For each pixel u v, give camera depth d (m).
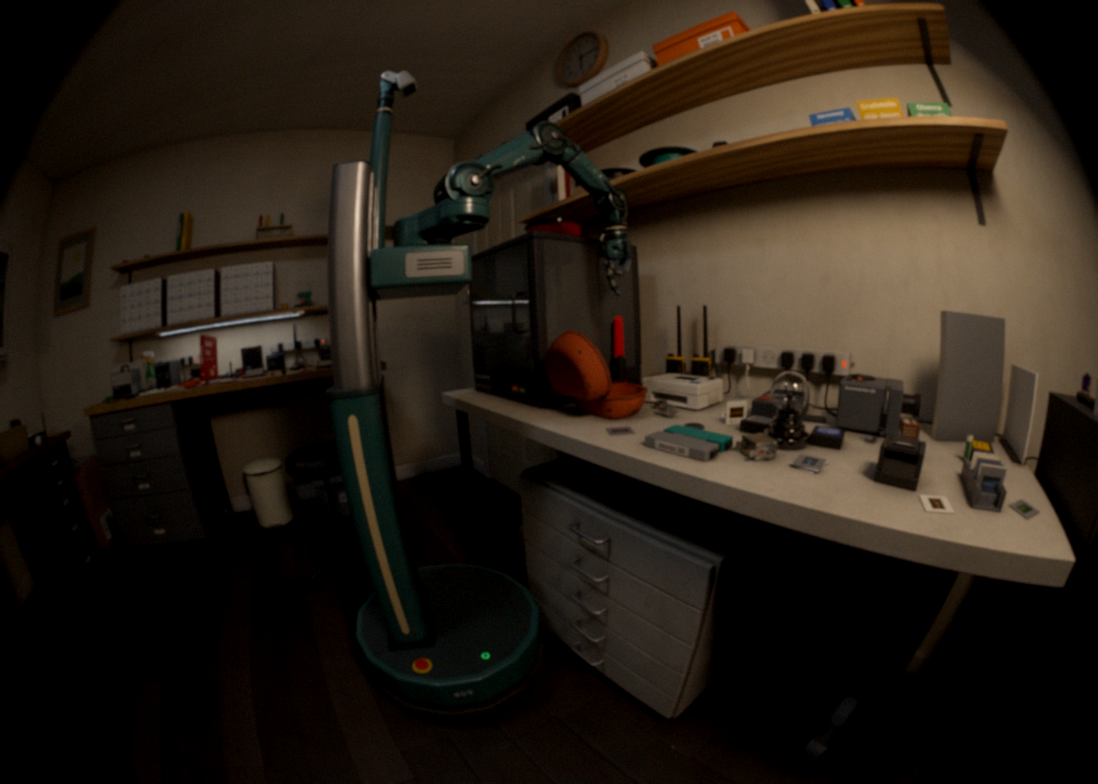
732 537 0.618
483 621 0.863
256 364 1.697
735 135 0.865
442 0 0.921
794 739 0.475
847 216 0.672
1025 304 0.287
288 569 1.293
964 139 0.255
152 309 1.193
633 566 0.704
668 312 1.203
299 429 1.998
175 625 0.684
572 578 0.886
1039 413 0.266
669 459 0.580
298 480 2.003
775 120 0.748
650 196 1.076
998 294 0.357
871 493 0.357
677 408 0.913
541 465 1.072
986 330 0.354
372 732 0.605
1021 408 0.264
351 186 0.596
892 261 0.599
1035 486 0.170
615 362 1.071
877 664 0.493
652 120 1.064
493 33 1.214
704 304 1.087
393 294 0.788
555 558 0.938
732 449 0.596
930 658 0.419
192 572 1.041
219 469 1.607
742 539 0.605
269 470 1.588
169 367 1.268
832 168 0.643
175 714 0.317
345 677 0.788
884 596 0.625
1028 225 0.222
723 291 1.026
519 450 2.108
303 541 1.548
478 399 1.142
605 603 0.790
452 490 2.278
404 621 0.733
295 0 0.623
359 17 0.891
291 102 1.357
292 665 0.768
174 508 1.090
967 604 0.377
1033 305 0.263
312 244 1.894
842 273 0.721
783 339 0.894
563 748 0.619
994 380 0.351
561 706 0.767
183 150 1.182
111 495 0.820
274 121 1.472
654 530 0.685
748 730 0.564
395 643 0.728
